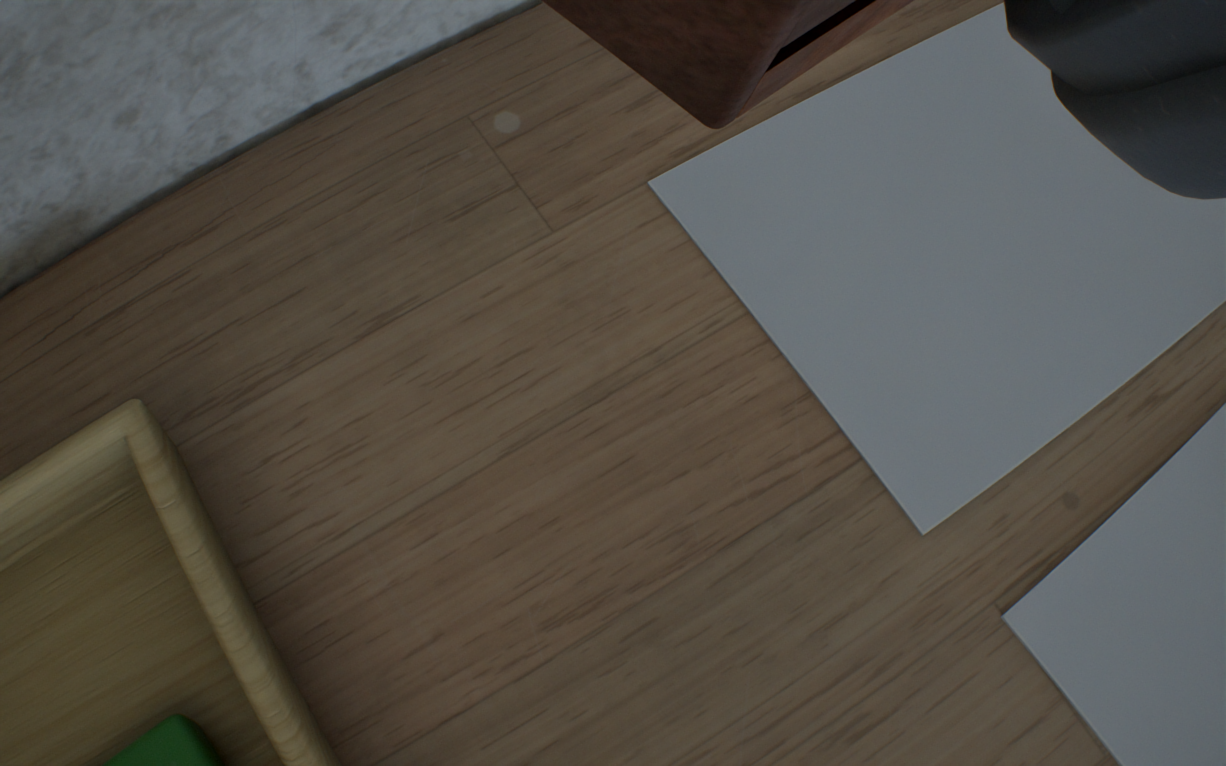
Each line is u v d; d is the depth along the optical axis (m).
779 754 0.223
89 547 0.234
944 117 0.292
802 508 0.246
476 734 0.224
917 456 0.250
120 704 0.219
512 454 0.251
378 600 0.236
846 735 0.225
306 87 0.288
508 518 0.245
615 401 0.257
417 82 0.296
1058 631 0.233
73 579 0.231
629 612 0.236
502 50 0.301
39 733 0.215
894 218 0.277
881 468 0.249
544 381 0.258
